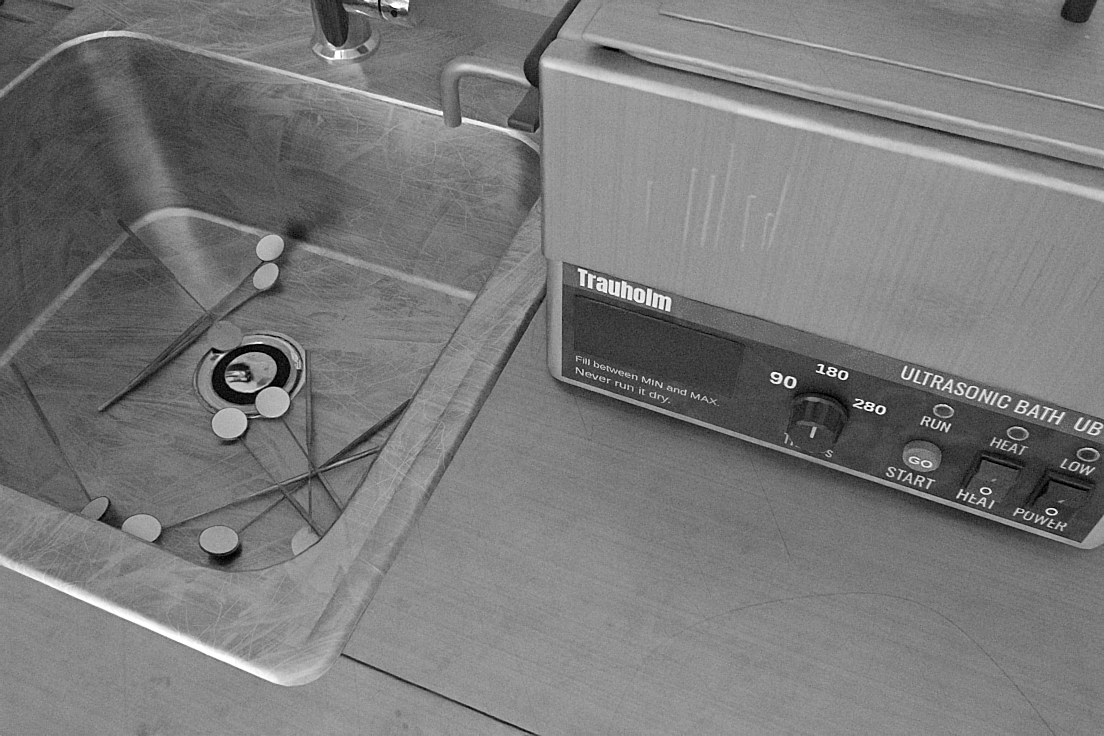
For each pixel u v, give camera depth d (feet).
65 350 2.706
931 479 1.640
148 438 2.525
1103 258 1.225
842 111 1.262
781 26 1.317
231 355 2.691
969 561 1.680
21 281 2.684
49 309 2.789
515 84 1.905
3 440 2.523
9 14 2.719
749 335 1.561
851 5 1.347
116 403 2.594
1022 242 1.253
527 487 1.774
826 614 1.622
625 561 1.682
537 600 1.639
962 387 1.467
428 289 2.840
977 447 1.545
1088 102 1.214
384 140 2.553
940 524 1.724
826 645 1.589
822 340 1.508
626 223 1.491
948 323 1.392
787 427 1.611
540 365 1.946
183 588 1.646
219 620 1.609
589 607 1.631
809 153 1.279
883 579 1.660
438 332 2.740
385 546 1.687
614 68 1.321
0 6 2.760
